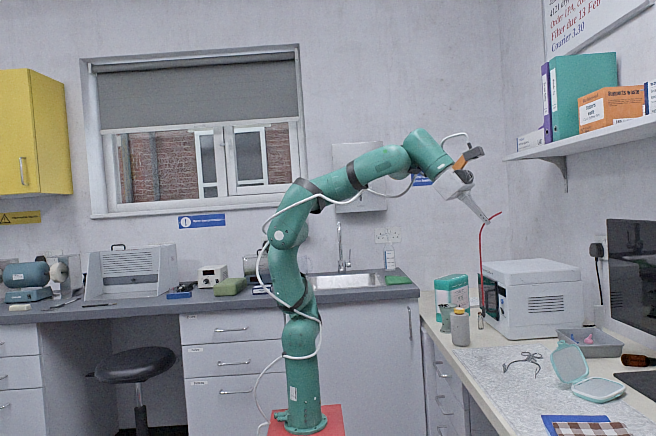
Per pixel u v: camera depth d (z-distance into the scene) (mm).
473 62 2342
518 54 2120
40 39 2348
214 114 2453
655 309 1093
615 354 1273
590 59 1379
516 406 1018
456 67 2343
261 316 1805
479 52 2340
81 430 2061
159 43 2346
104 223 2378
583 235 1661
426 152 1099
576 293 1470
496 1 2331
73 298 2087
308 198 1112
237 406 1818
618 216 1446
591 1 1497
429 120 2353
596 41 1500
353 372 1811
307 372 1218
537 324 1474
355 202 2260
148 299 1932
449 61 2342
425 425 1817
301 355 1210
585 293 1674
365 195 2259
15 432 1825
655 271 1084
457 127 2353
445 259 2376
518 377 1176
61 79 2354
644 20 1268
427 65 2343
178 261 2383
